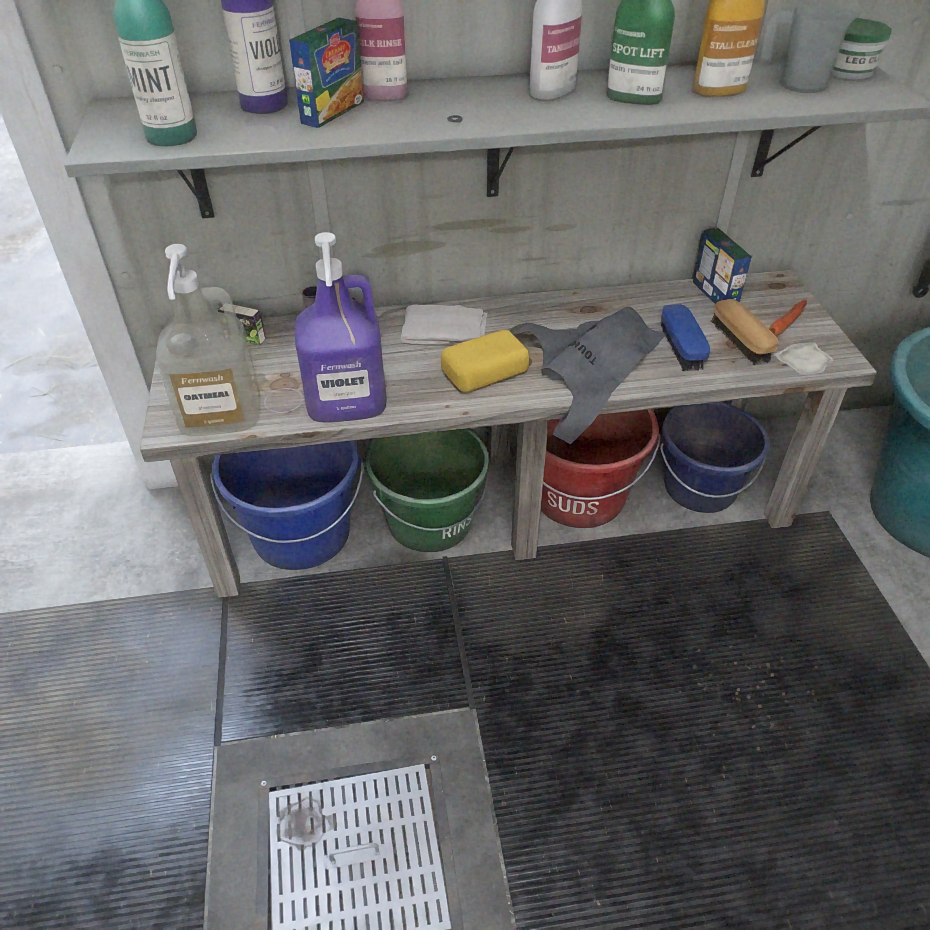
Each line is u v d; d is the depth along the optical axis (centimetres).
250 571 190.6
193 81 146.0
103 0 135.4
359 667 172.2
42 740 160.7
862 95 145.5
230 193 160.9
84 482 211.3
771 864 144.0
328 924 137.1
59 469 214.7
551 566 191.3
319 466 199.8
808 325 177.9
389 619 180.8
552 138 135.4
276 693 167.9
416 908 142.0
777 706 165.6
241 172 158.4
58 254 162.7
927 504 182.8
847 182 180.7
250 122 137.5
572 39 139.6
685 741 160.3
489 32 148.0
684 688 168.6
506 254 179.8
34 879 142.4
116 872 143.2
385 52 138.6
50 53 139.5
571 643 176.3
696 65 156.4
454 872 143.2
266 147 130.5
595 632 178.3
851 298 203.5
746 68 143.2
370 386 150.8
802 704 166.0
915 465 180.3
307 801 151.9
